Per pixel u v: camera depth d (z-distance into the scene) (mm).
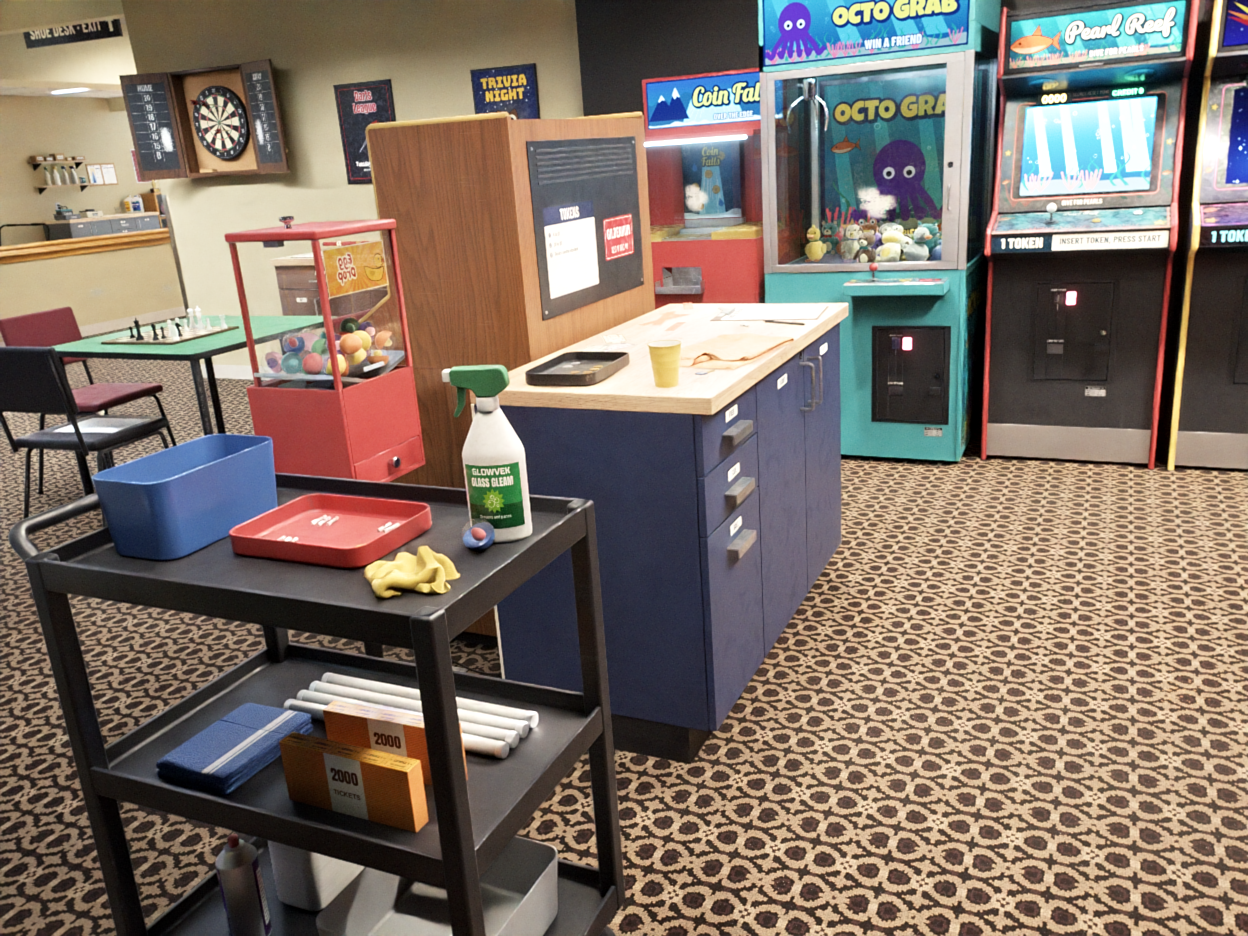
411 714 1592
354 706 1628
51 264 9756
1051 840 2120
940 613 3124
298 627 1353
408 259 2798
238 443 1791
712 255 4739
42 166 15659
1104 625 2985
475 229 2683
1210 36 3807
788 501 2826
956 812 2222
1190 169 4287
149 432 4317
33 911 2138
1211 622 2963
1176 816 2170
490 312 2738
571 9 5647
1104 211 4094
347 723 1613
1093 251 4001
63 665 1593
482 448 1519
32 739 2795
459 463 2931
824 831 2189
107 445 4119
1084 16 3917
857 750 2465
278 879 1855
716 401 2177
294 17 6402
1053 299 4222
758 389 2517
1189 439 4168
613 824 1782
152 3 6825
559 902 1828
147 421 4329
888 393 4466
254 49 6597
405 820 1475
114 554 1635
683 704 2409
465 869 1359
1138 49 3877
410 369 2392
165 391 7227
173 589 1435
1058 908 1940
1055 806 2222
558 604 2477
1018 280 4259
